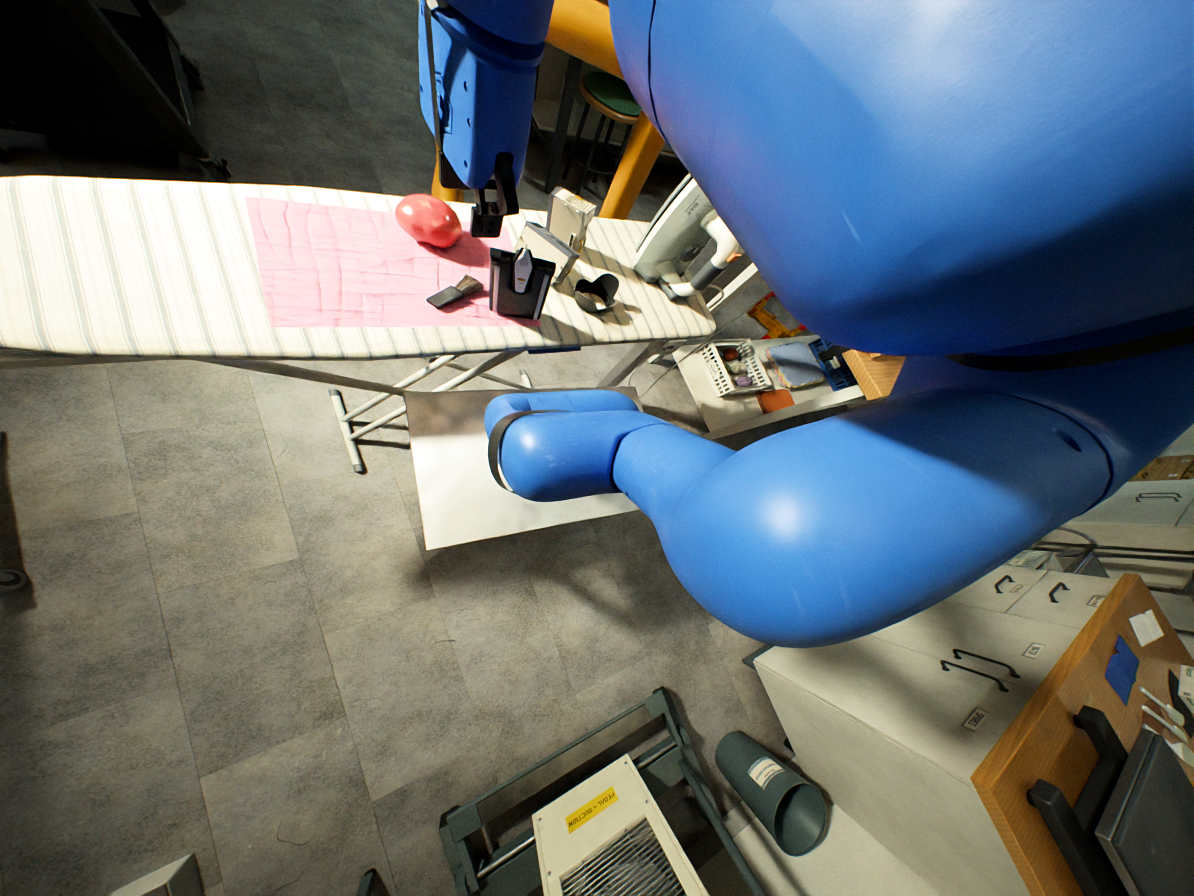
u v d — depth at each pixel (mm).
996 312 56
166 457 966
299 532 1023
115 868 746
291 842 845
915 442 97
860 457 93
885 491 84
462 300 500
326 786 894
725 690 1352
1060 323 59
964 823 770
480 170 270
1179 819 685
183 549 925
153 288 374
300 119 1407
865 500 83
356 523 1080
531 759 1066
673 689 1282
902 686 1018
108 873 741
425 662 1041
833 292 67
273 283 417
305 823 862
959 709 901
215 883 787
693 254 587
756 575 86
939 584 81
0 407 881
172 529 929
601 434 245
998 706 882
